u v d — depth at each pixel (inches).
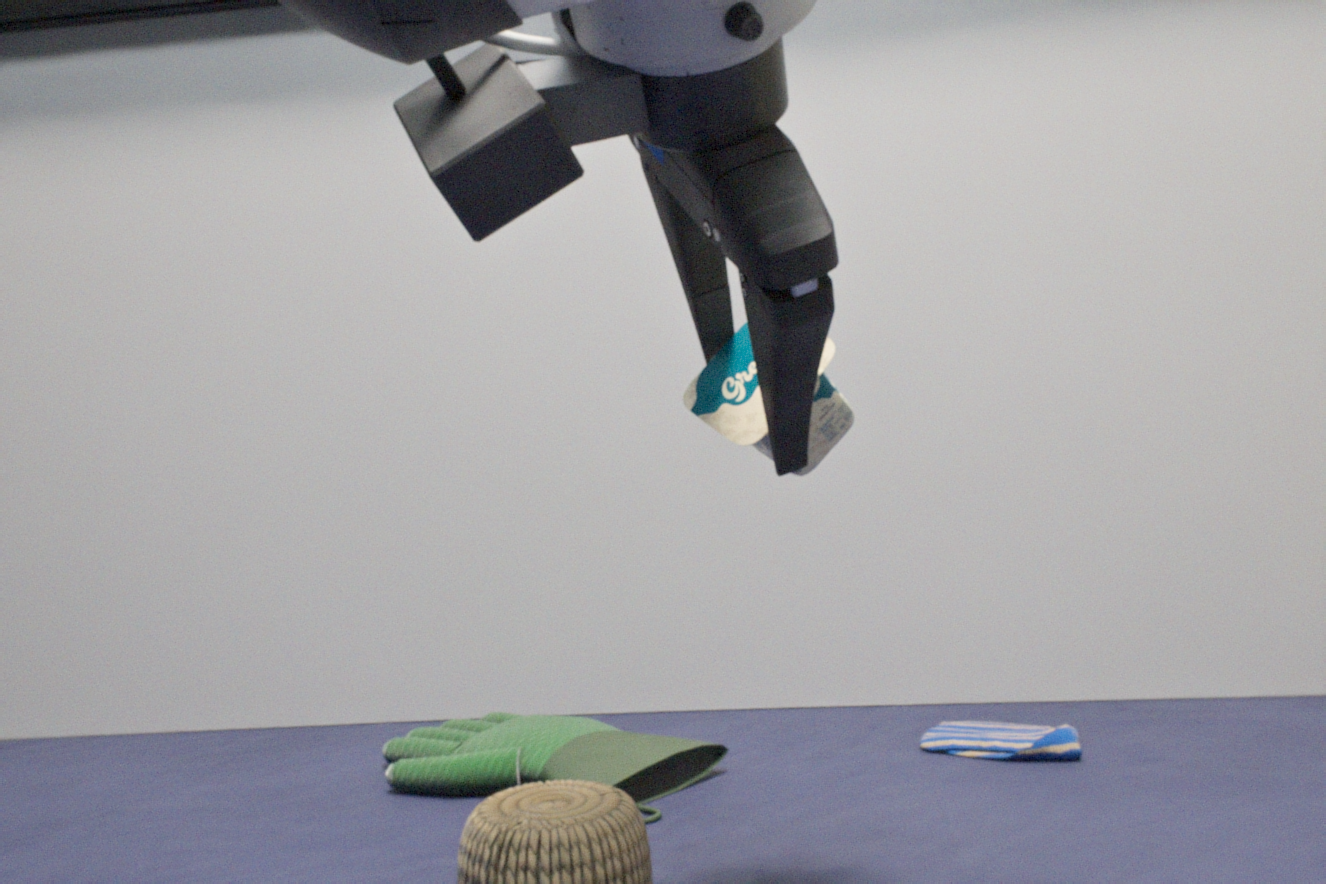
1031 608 37.65
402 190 40.94
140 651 41.52
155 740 40.21
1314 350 36.86
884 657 38.18
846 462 38.58
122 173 42.30
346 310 41.03
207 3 41.48
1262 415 36.98
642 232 39.77
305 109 41.51
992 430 38.01
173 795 32.89
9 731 42.03
